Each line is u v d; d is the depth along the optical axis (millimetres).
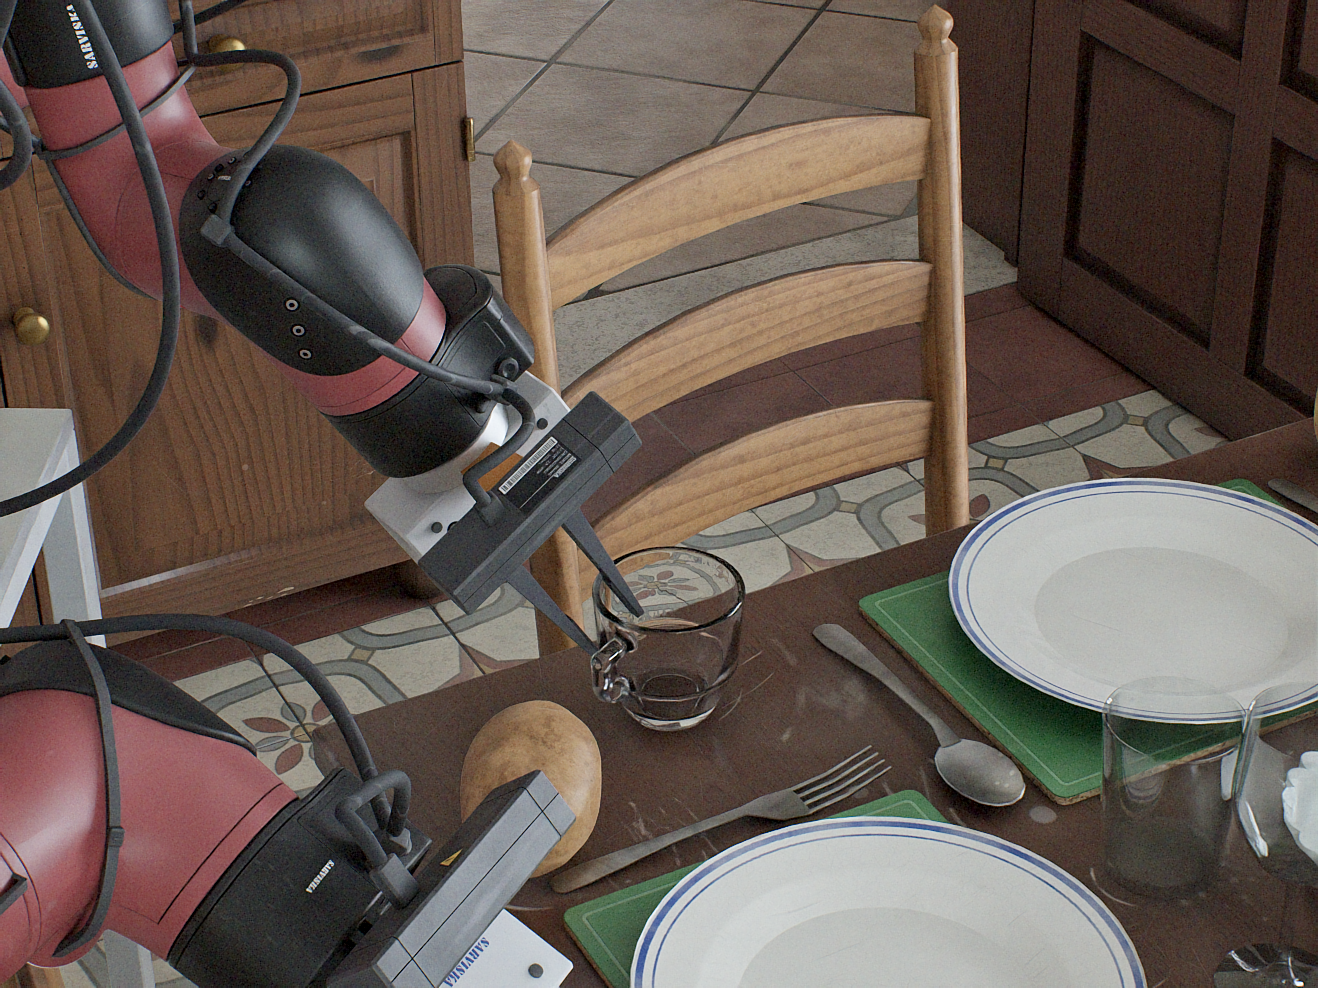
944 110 2039
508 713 1455
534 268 1858
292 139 2587
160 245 1078
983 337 3468
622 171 3883
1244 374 3185
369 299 1322
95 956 2512
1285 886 1427
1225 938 1394
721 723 1550
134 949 2077
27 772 1029
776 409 3324
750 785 1502
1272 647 1587
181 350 2640
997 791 1492
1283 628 1603
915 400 2147
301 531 2817
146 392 1138
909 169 2056
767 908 1389
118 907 1061
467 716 1558
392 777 1040
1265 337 3141
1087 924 1366
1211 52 3073
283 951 1053
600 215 1894
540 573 1968
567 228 1885
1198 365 3254
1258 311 3146
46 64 1368
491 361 1390
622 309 3540
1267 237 3095
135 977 2092
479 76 4165
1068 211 3409
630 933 1393
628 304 3551
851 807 1486
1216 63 3071
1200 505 1690
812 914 1394
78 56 1366
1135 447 3241
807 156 1998
